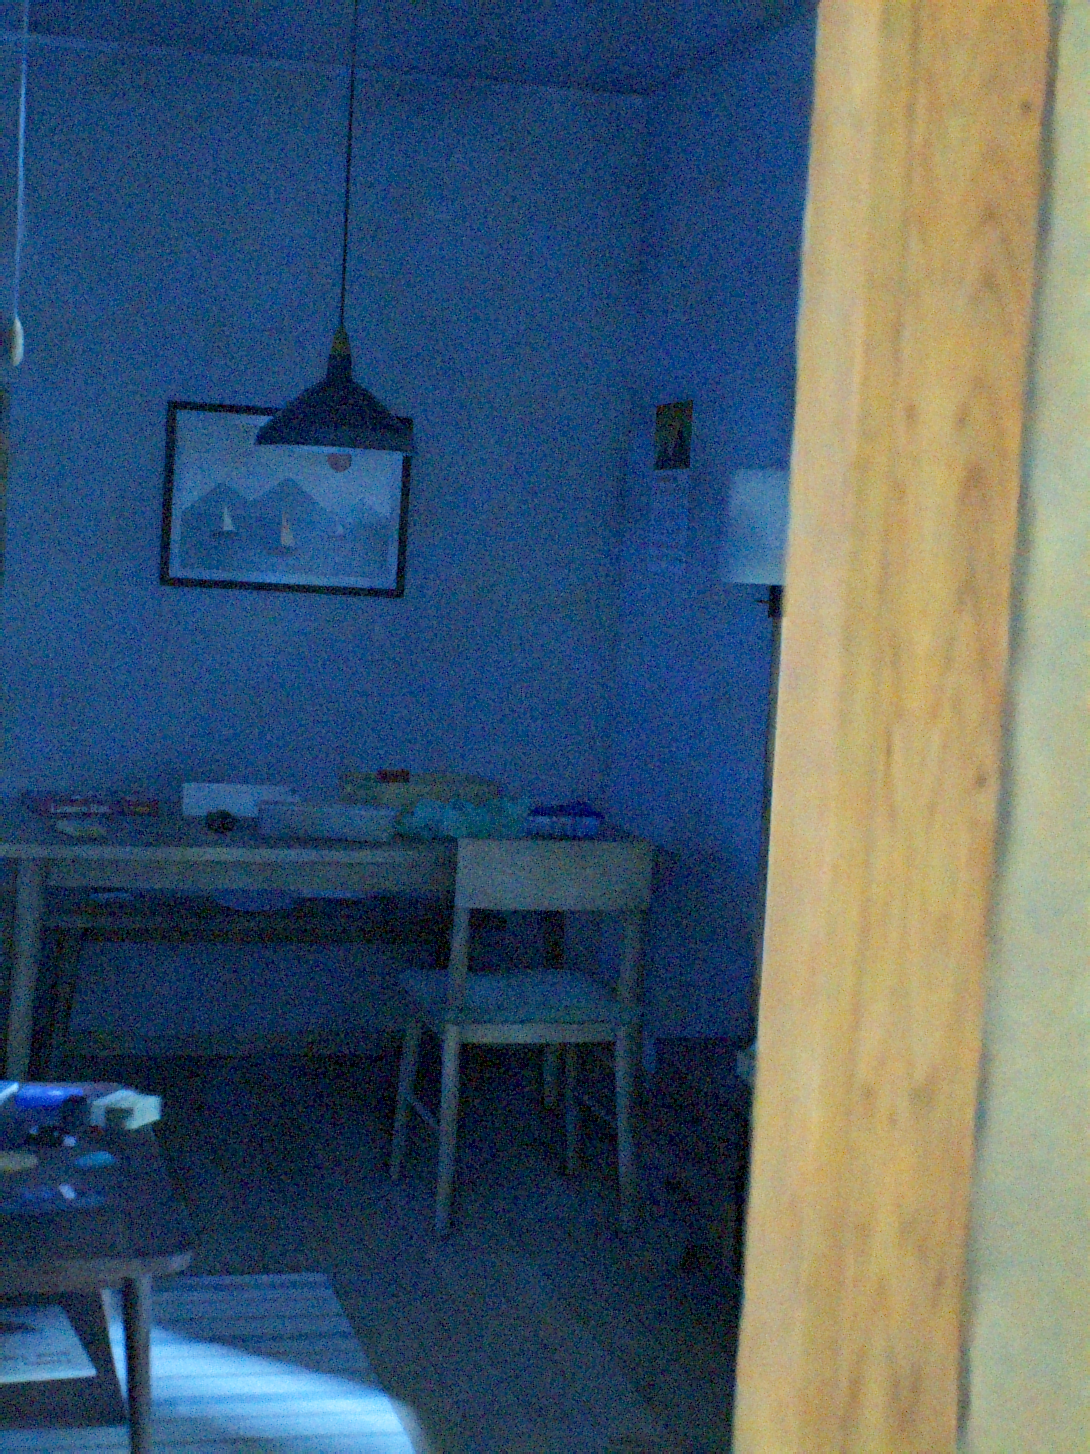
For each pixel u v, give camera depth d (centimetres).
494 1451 346.2
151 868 467.7
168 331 583.1
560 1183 495.3
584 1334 400.2
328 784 602.8
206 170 582.0
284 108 585.4
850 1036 155.9
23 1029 462.1
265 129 584.7
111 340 579.9
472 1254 442.3
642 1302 418.9
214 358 586.5
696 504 557.4
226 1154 504.8
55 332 576.4
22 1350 327.4
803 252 492.7
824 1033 155.4
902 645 153.8
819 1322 157.1
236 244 585.4
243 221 585.3
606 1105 567.7
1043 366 155.8
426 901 598.5
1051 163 154.7
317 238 590.2
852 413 152.6
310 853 468.2
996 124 152.3
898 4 150.6
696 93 567.3
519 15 522.8
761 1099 165.2
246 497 589.5
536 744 615.6
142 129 577.4
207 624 591.7
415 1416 358.5
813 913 156.6
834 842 154.4
